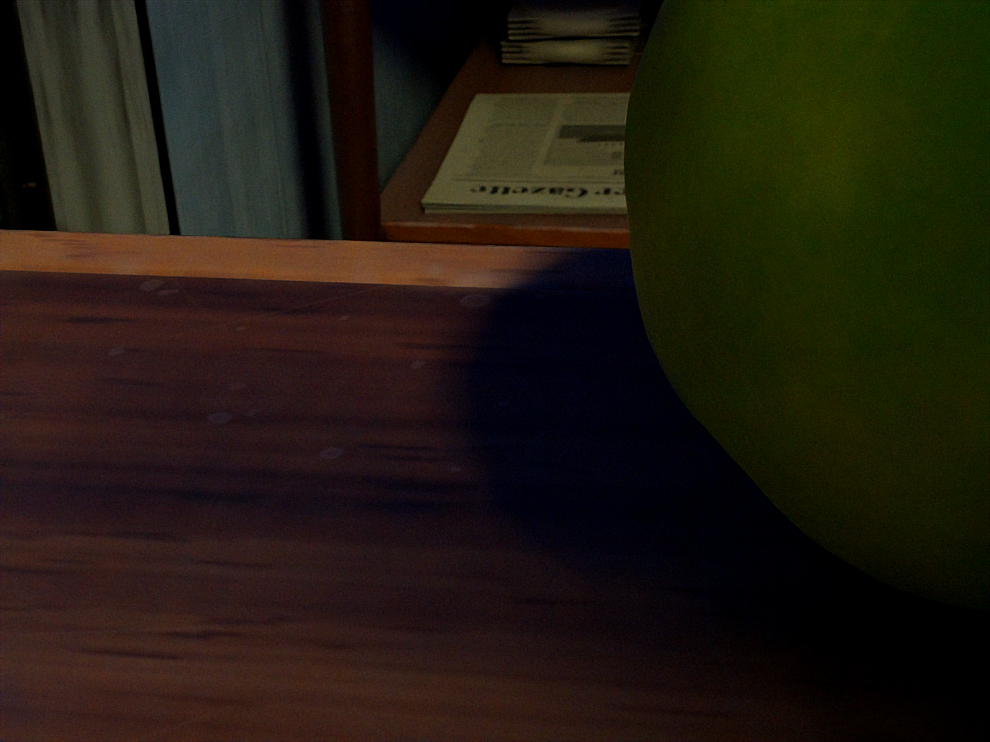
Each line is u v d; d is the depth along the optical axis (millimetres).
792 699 161
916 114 132
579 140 1656
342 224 1550
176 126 1453
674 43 153
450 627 171
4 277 232
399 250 231
